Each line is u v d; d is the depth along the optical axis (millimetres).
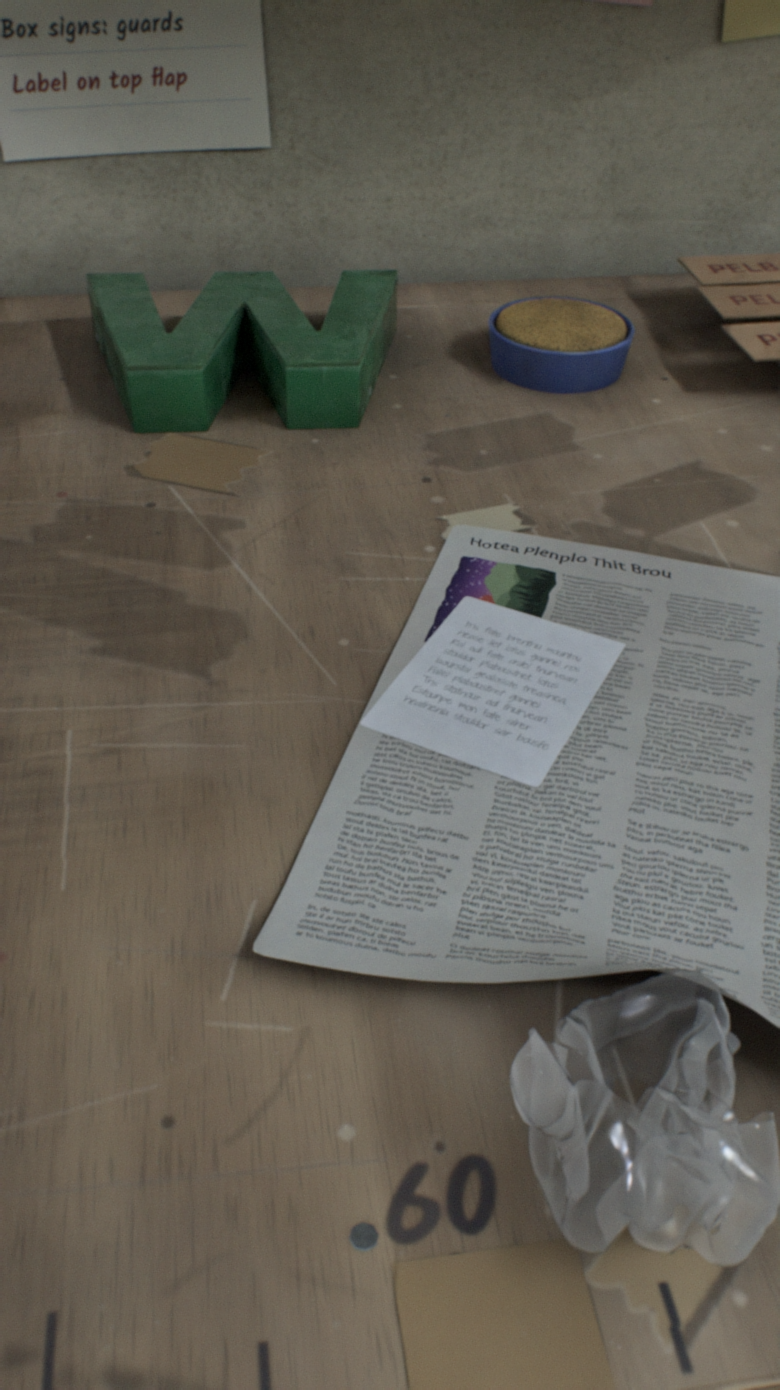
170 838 416
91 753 449
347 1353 286
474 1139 330
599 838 418
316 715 469
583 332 699
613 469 630
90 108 749
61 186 778
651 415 681
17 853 409
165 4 720
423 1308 294
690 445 653
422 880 401
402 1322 291
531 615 522
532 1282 299
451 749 451
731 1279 302
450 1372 283
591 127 804
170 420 647
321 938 376
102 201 787
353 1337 289
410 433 658
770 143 829
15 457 627
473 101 782
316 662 495
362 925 382
